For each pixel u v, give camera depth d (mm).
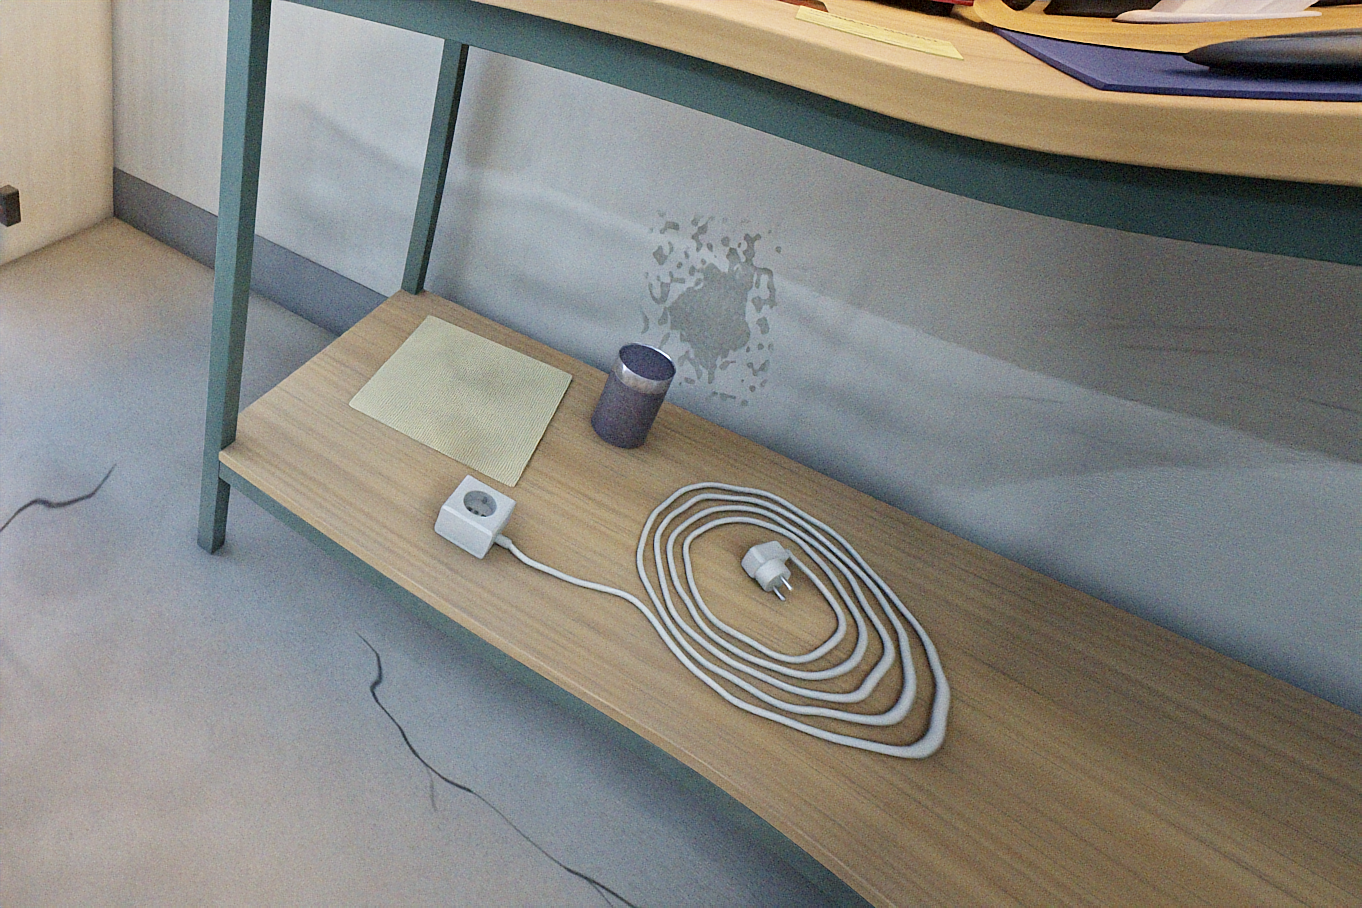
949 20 449
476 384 1033
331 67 1316
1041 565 694
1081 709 565
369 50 1247
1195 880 491
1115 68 298
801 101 378
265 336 1496
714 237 906
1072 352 629
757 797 498
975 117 292
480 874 614
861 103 331
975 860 475
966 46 363
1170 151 258
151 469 1184
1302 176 247
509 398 1003
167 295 1625
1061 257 615
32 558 1025
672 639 642
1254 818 526
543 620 689
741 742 536
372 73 1257
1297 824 529
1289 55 264
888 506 751
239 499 1127
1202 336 582
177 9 1551
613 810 653
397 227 1313
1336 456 573
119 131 1820
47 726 798
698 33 394
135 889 624
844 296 782
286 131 1438
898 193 707
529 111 1069
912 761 520
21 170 1679
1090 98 266
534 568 751
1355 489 576
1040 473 671
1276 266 553
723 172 876
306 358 1433
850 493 776
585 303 1084
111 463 1195
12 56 1559
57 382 1372
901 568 675
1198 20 424
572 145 1033
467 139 1161
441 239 1252
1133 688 586
